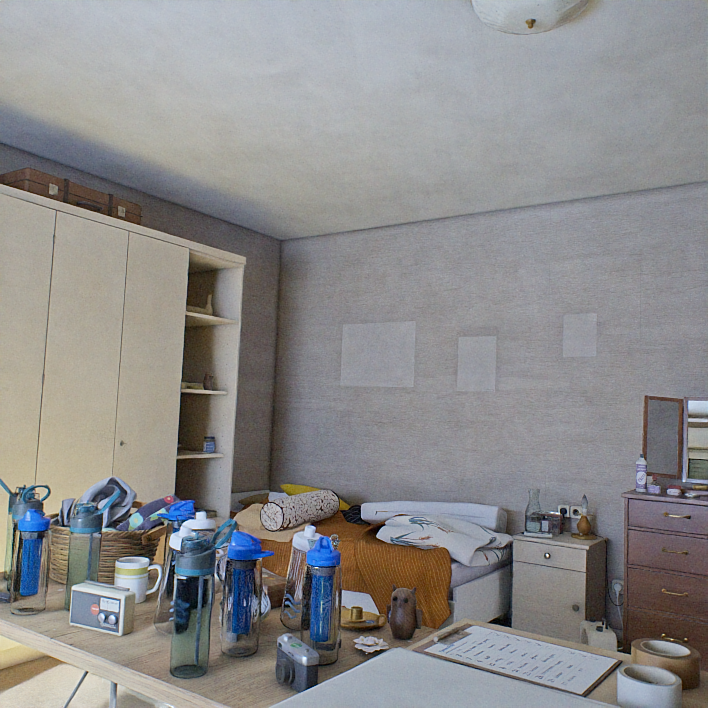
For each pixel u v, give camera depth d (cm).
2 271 303.0
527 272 433.4
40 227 318.9
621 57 254.2
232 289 435.1
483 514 395.0
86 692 286.4
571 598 361.5
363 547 369.4
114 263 352.4
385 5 227.9
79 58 271.9
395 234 492.0
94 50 265.2
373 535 397.4
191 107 312.4
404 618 149.0
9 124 340.6
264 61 268.1
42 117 330.4
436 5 226.8
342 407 504.6
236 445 508.5
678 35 238.3
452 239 465.6
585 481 401.9
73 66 278.6
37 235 317.6
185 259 391.5
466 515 399.5
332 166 380.3
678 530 330.0
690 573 325.8
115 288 352.8
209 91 295.7
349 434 499.0
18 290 309.4
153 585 185.4
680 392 377.5
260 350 531.2
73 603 149.7
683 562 327.5
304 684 118.1
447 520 386.9
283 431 534.2
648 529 337.5
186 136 346.4
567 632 361.1
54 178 333.7
